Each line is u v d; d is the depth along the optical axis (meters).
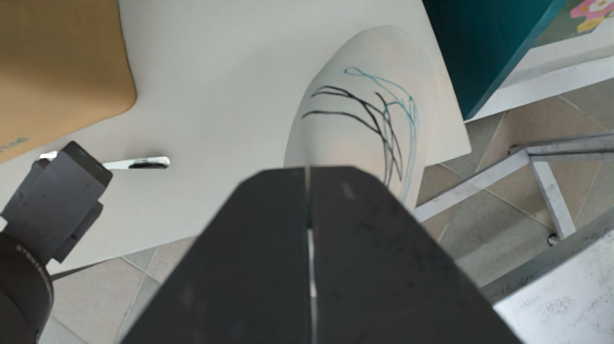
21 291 0.145
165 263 1.185
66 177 0.165
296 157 0.127
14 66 0.201
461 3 0.494
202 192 0.349
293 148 0.133
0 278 0.138
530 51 0.603
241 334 0.063
